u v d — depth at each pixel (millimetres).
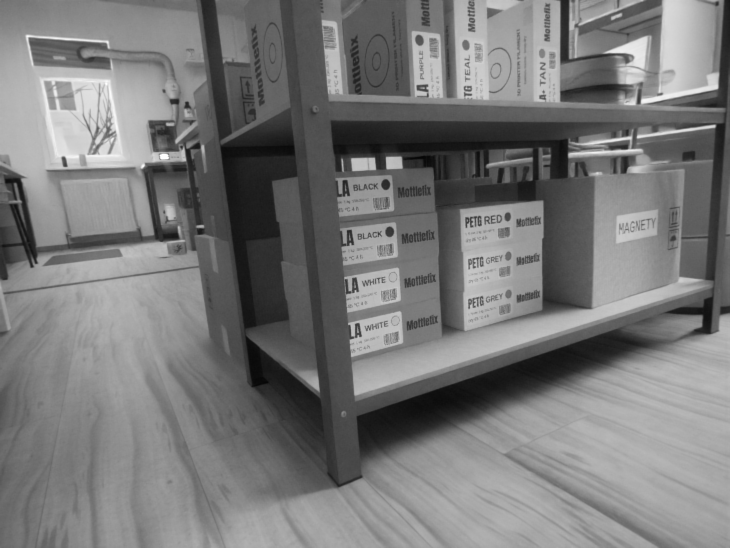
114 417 888
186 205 3907
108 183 5410
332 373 596
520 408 802
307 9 519
